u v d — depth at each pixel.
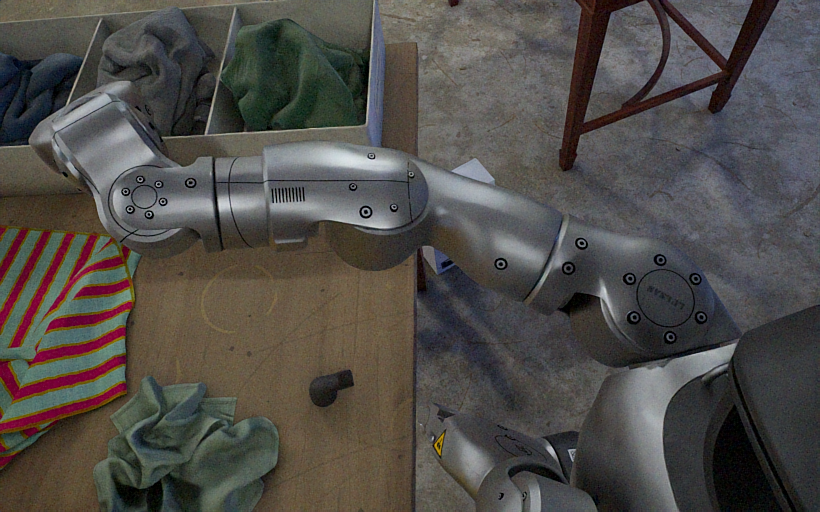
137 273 0.841
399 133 0.919
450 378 1.530
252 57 0.823
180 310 0.805
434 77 2.056
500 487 0.352
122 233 0.351
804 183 1.709
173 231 0.357
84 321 0.792
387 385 0.726
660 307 0.361
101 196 0.352
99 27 0.951
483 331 1.584
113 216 0.352
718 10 2.080
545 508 0.321
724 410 0.245
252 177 0.364
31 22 0.970
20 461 0.724
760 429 0.174
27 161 0.856
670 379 0.350
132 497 0.684
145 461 0.656
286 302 0.795
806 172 1.726
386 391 0.722
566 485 0.347
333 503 0.665
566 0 2.181
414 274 0.798
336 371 0.741
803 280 1.566
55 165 0.423
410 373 0.730
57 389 0.741
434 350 1.571
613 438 0.368
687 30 1.837
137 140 0.356
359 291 0.792
